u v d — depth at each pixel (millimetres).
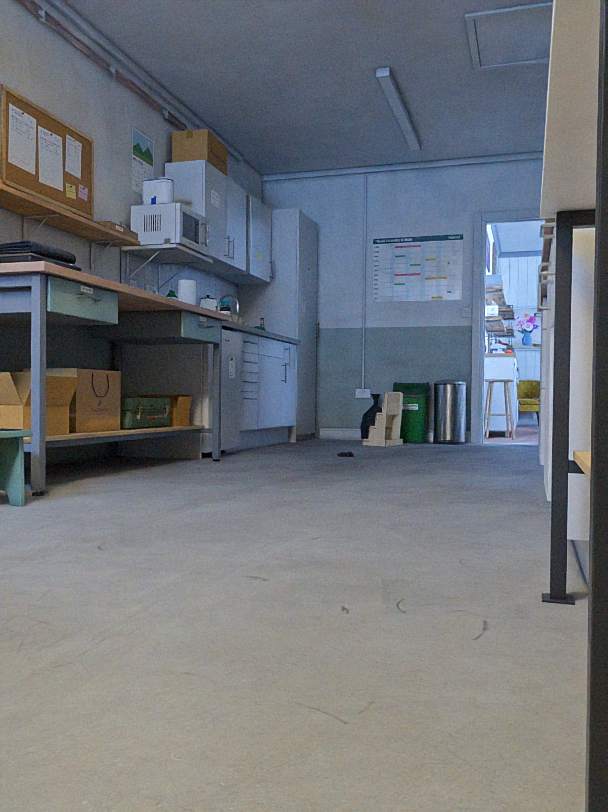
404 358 6857
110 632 1198
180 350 4639
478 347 6639
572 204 1358
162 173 5282
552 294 1946
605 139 529
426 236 6779
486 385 7816
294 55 4694
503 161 6560
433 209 6759
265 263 6419
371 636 1193
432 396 6785
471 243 6663
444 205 6729
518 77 4979
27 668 1037
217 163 5451
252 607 1350
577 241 1513
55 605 1350
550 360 2073
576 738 841
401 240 6848
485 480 3557
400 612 1329
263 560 1742
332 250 7047
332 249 7047
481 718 890
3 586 1480
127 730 848
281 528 2175
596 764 536
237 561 1729
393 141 6229
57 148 4092
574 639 1191
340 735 841
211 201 5312
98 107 4493
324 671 1037
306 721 876
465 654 1114
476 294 6637
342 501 2766
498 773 760
